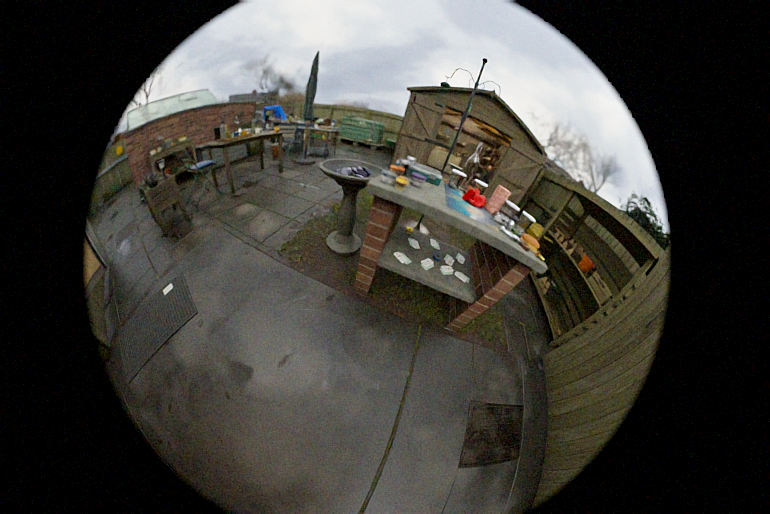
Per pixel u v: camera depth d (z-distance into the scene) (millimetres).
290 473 327
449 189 844
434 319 1161
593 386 341
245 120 2589
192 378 450
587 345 568
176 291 707
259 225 1424
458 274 1000
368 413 655
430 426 636
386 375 822
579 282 1280
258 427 451
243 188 1882
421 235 1220
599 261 1044
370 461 466
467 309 915
